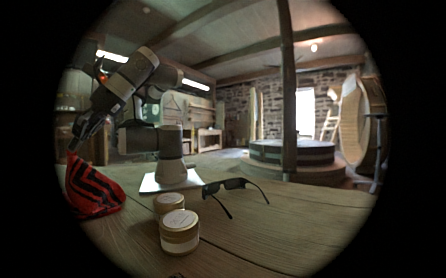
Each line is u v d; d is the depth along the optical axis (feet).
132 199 1.317
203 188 1.309
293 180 6.173
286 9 5.951
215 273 0.585
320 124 18.398
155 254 0.681
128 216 1.015
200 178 1.935
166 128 1.680
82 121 0.867
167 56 15.142
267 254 0.689
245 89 24.235
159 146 1.624
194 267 0.617
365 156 6.882
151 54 1.153
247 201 1.295
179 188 1.545
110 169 2.280
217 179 1.894
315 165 7.021
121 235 0.796
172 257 0.672
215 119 20.619
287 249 0.710
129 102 1.745
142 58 1.091
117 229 0.848
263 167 7.454
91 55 13.051
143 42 12.181
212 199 1.343
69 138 7.911
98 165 9.247
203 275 0.572
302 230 0.855
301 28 10.389
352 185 6.061
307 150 7.018
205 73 20.381
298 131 6.097
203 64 16.673
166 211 0.931
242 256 0.686
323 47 12.804
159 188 1.504
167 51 14.086
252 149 9.120
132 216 1.020
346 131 11.235
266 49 12.613
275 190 1.517
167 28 10.475
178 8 8.587
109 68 16.857
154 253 0.688
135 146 1.466
